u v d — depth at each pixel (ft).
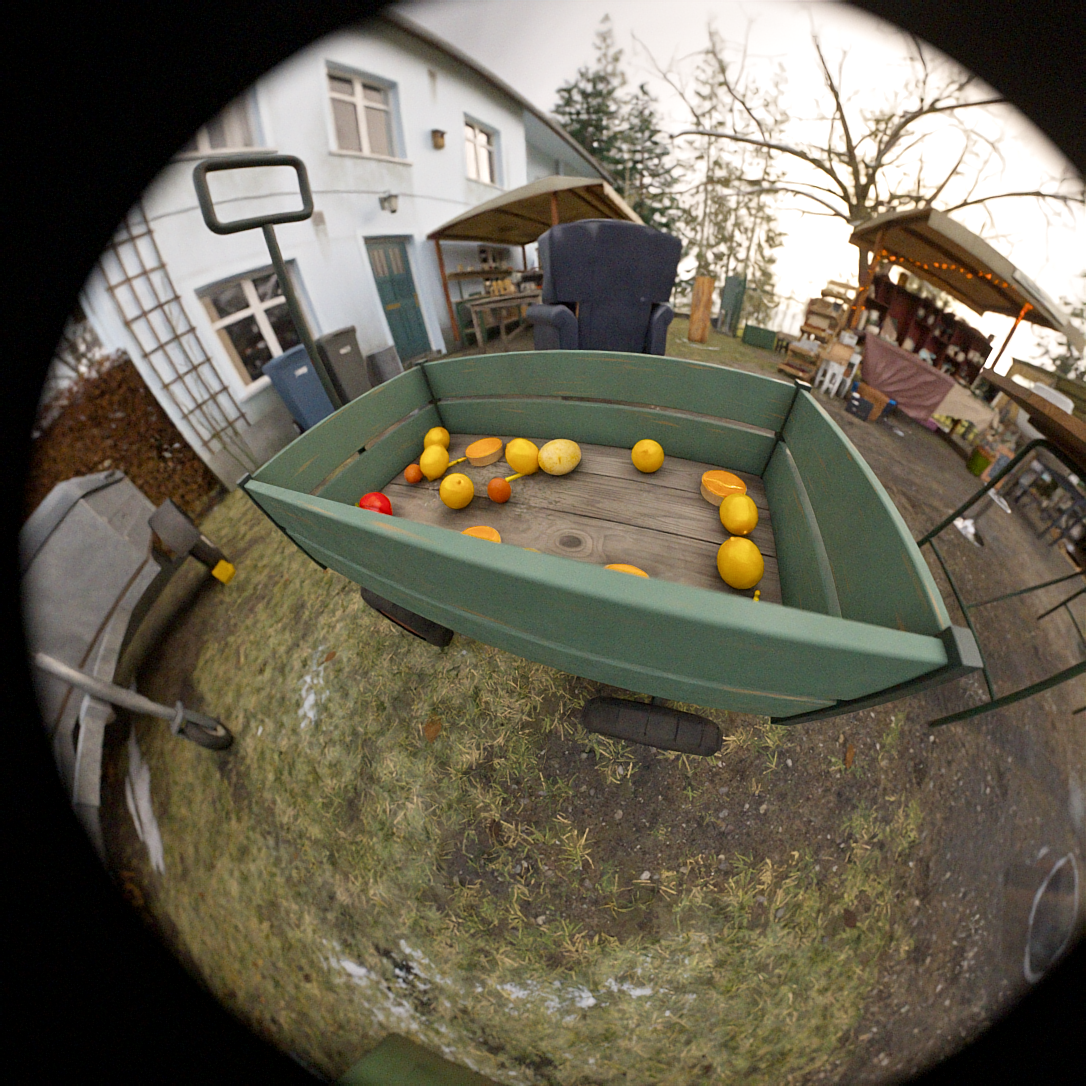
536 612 0.531
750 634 0.378
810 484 1.088
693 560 1.340
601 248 2.795
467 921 0.771
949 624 0.353
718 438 1.704
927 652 0.323
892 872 0.784
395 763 1.383
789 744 1.592
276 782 0.960
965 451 6.462
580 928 0.841
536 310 4.105
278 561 2.452
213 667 1.317
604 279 3.280
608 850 1.199
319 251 3.241
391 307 7.516
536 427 1.993
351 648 1.888
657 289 3.696
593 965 0.664
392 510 1.552
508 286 6.966
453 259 8.629
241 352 2.919
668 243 2.947
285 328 3.955
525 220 7.974
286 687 1.508
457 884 0.933
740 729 1.695
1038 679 1.327
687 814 1.346
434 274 8.231
